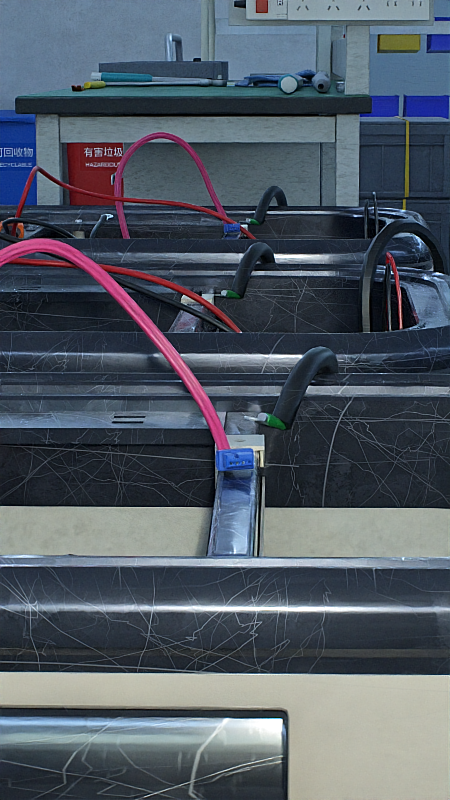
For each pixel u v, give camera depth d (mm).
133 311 833
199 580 602
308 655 603
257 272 1467
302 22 2994
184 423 910
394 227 1413
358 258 1662
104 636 601
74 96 3031
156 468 946
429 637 598
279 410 924
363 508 952
